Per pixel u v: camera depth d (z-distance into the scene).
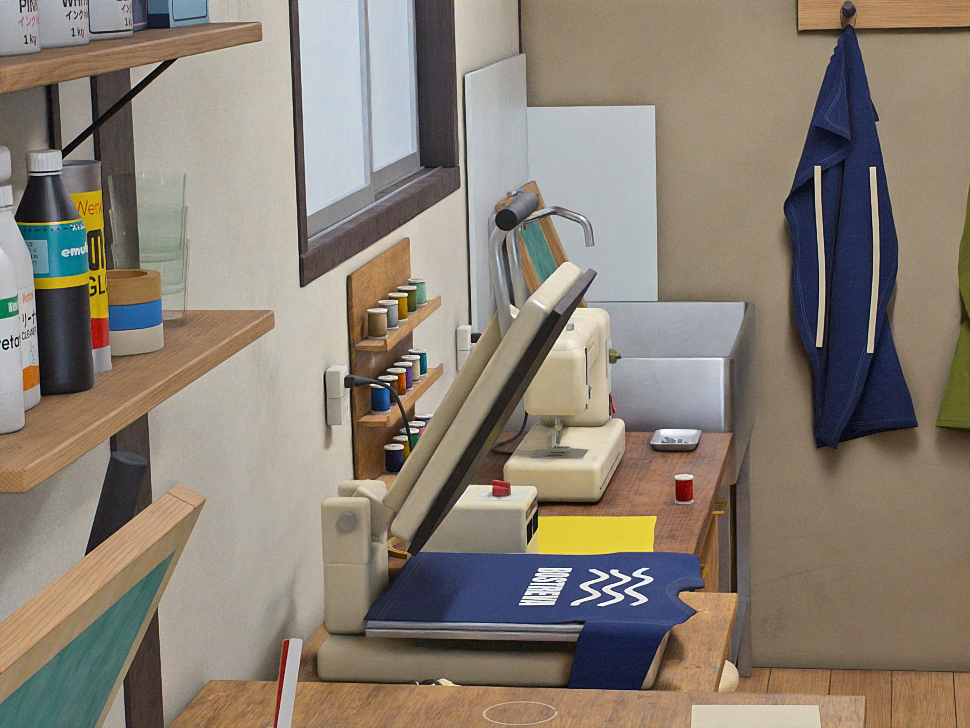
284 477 3.462
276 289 3.414
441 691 2.994
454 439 3.217
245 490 3.257
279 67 3.427
